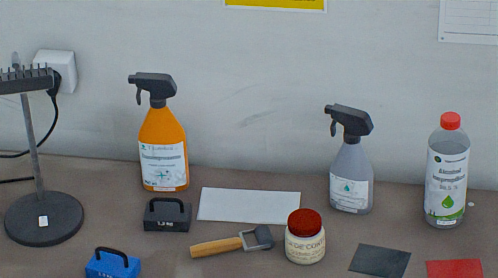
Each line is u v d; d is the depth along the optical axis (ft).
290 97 8.476
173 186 8.679
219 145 8.865
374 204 8.455
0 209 8.738
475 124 8.266
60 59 8.583
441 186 8.000
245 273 8.050
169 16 8.305
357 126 8.001
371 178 8.236
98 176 8.928
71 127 9.077
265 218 8.420
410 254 8.054
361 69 8.211
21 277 8.194
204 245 8.161
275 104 8.539
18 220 8.532
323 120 8.528
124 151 9.099
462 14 7.791
